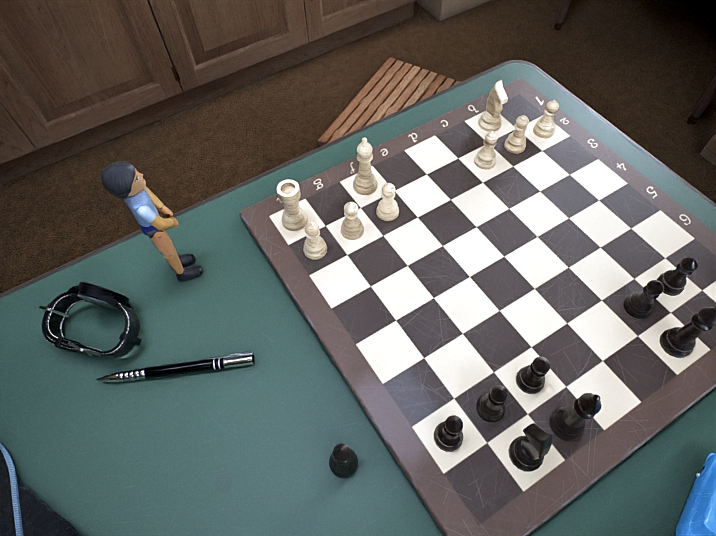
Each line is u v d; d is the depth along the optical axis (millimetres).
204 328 473
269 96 1705
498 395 378
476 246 497
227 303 486
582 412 365
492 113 565
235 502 394
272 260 494
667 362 431
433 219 516
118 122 1584
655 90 1679
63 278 505
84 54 1359
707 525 349
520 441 386
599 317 454
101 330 474
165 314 481
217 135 1613
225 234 529
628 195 526
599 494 391
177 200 1476
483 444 399
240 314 480
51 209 1468
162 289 496
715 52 1775
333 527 383
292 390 440
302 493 396
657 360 432
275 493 397
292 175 570
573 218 512
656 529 378
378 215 516
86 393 442
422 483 385
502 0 1968
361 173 517
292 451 413
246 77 1717
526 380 411
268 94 1710
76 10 1274
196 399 437
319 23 1682
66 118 1457
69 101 1426
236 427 424
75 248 1394
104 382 447
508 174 545
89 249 1391
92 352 447
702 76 1710
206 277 502
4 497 391
